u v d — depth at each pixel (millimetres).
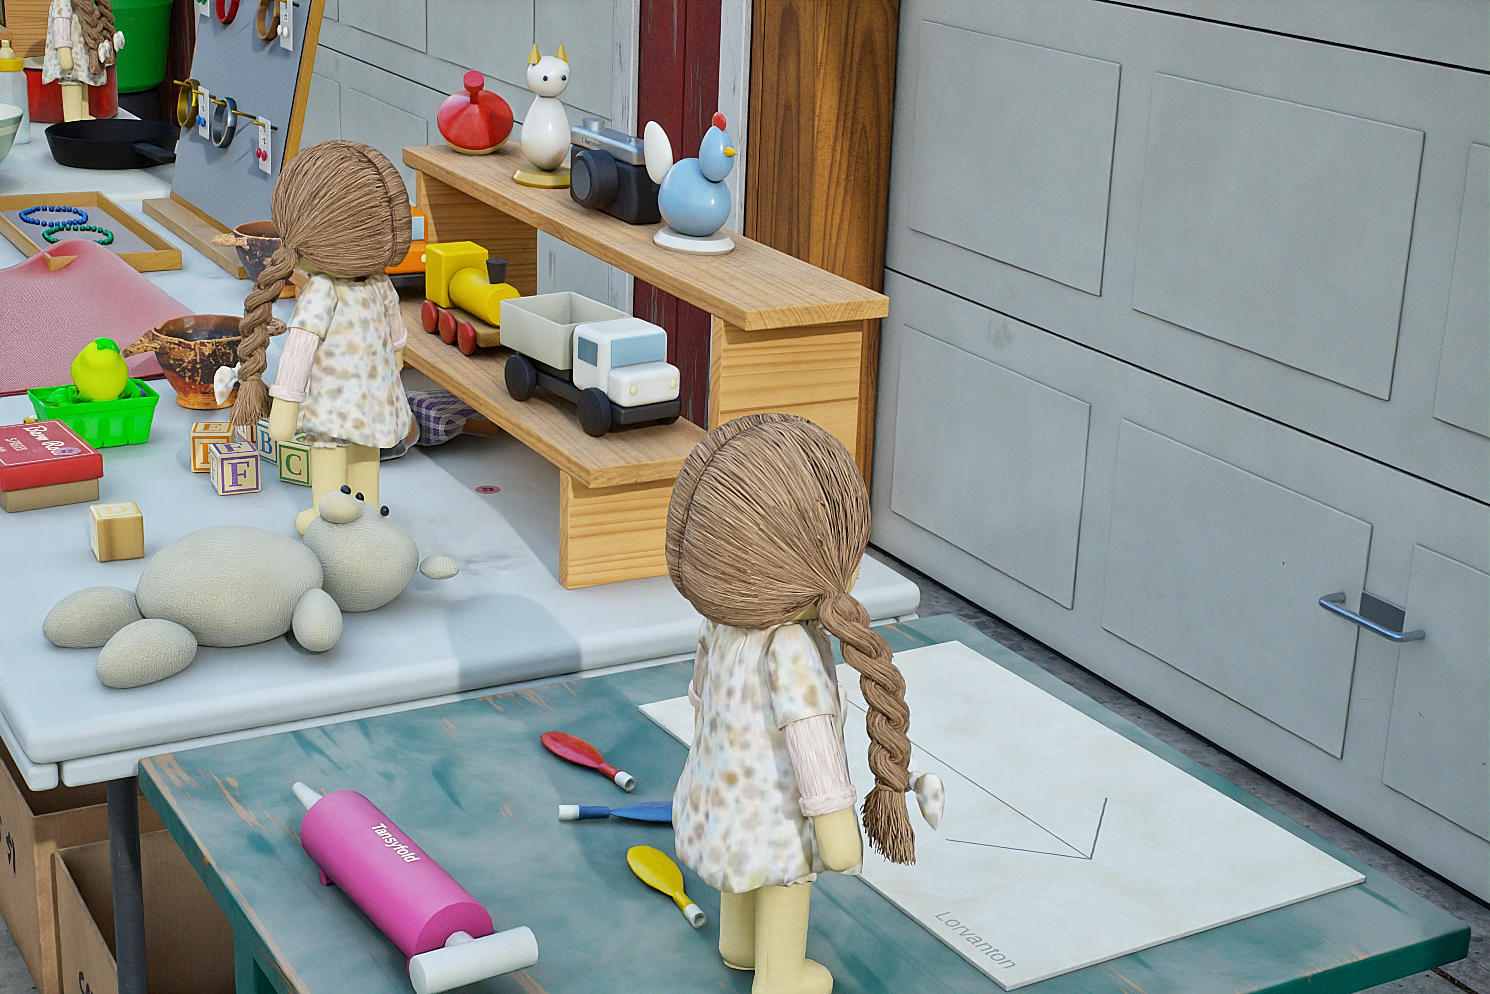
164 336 2331
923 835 1540
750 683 1259
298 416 1940
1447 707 2988
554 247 5282
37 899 2595
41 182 3473
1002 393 3782
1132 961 1399
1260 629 3292
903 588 1958
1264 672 3296
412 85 5950
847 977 1368
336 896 1439
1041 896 1465
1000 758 1662
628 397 1900
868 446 4151
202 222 3159
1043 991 1361
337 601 1831
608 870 1485
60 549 1964
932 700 1758
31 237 3081
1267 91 3146
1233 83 3204
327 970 1353
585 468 1852
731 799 1272
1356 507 3096
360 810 1435
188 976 2612
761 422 1256
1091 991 1363
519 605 1879
